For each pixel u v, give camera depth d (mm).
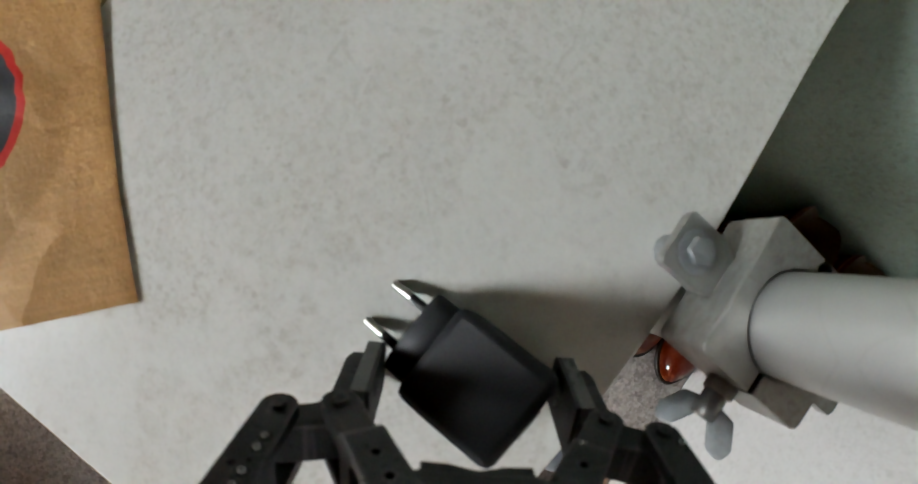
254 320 181
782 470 472
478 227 186
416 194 185
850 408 447
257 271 181
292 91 184
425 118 186
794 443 481
